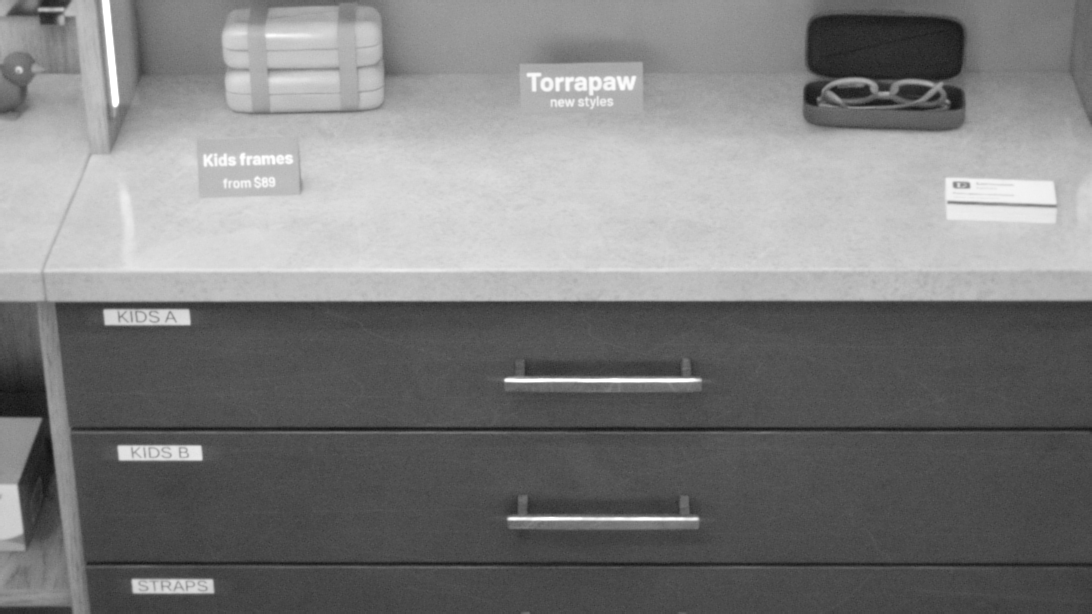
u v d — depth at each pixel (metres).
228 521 2.241
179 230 2.167
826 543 2.239
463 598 2.274
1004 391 2.165
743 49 2.432
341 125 2.349
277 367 2.169
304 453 2.208
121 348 2.163
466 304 2.137
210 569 2.265
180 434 2.201
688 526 2.187
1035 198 2.167
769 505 2.222
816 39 2.379
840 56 2.382
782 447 2.195
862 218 2.171
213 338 2.157
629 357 2.157
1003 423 2.180
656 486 2.216
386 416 2.189
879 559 2.246
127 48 2.382
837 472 2.205
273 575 2.267
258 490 2.226
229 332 2.154
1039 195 2.172
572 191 2.223
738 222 2.167
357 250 2.131
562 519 2.186
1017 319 2.133
